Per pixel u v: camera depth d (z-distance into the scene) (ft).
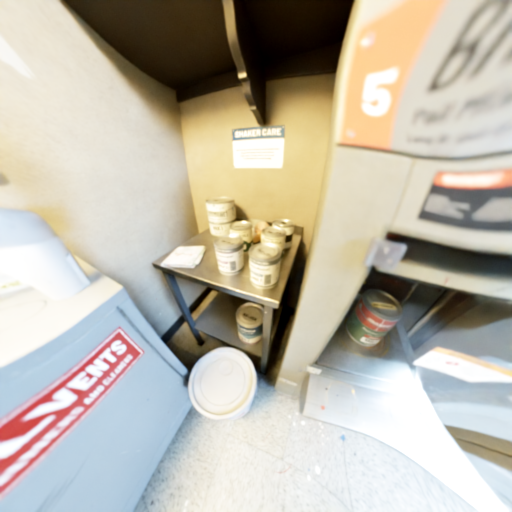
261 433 2.095
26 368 0.620
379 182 0.556
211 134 2.481
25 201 1.132
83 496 1.000
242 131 2.292
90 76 1.313
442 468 0.959
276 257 1.449
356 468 1.694
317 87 1.609
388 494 1.583
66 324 0.735
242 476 1.649
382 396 1.319
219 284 1.697
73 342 0.760
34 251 0.729
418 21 0.368
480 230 0.472
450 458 0.993
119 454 1.149
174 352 3.294
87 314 0.825
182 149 2.765
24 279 0.756
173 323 3.627
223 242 1.731
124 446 1.177
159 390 1.578
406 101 0.405
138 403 1.282
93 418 0.909
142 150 2.043
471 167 0.405
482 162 0.394
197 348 3.424
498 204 0.426
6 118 1.051
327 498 1.536
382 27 0.386
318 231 0.783
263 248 1.615
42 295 0.926
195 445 1.899
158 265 2.012
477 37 0.351
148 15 1.168
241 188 2.874
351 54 0.422
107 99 1.432
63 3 1.222
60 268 0.846
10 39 1.072
